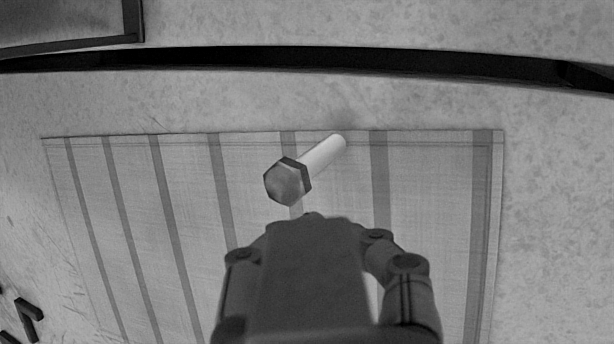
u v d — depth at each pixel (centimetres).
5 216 58.2
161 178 39.1
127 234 44.3
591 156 23.3
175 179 38.4
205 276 40.8
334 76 29.2
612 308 25.2
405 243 30.5
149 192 40.5
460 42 24.9
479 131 25.8
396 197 29.7
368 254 13.4
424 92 26.8
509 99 24.6
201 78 34.0
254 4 29.9
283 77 30.8
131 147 39.7
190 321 44.4
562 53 22.4
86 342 58.8
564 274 26.2
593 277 25.3
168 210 40.1
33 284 61.0
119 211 43.6
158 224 41.4
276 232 6.5
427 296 10.3
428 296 10.3
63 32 39.7
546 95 23.6
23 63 105.0
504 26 23.4
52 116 44.6
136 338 50.8
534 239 26.5
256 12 30.1
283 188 22.6
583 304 26.1
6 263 63.9
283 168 22.2
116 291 49.1
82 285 52.6
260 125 33.0
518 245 27.1
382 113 28.5
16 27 43.2
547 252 26.3
